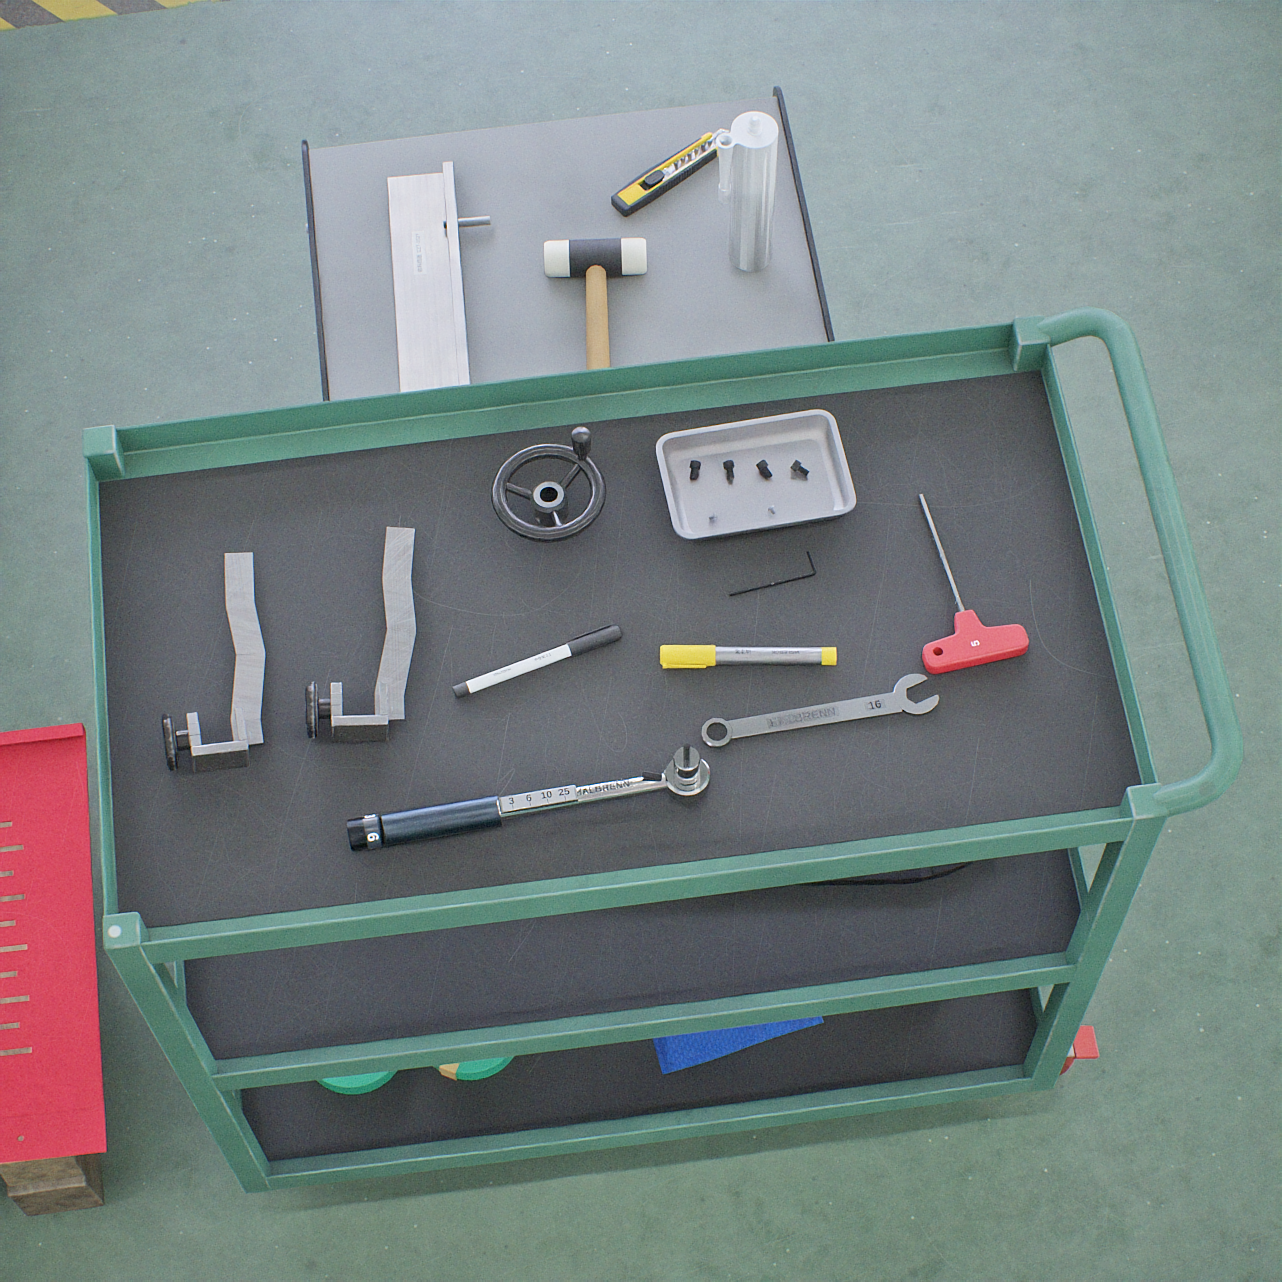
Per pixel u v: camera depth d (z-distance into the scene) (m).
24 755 2.926
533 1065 2.797
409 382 2.821
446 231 2.914
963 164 3.512
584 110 3.562
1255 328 3.384
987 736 2.206
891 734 2.208
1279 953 2.983
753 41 3.616
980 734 2.207
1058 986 2.532
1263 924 3.000
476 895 2.146
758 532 2.301
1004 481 2.322
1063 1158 2.875
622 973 2.479
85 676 3.170
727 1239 2.839
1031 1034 2.805
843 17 3.635
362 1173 2.725
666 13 3.642
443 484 2.328
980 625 2.237
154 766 2.203
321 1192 2.869
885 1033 2.809
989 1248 2.829
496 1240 2.842
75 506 3.282
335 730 2.185
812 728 2.212
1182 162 3.511
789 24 3.630
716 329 2.851
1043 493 2.315
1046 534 2.296
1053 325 2.338
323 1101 2.781
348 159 2.967
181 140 3.550
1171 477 2.240
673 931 2.498
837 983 2.472
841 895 2.513
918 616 2.260
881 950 2.486
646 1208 2.857
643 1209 2.856
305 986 2.476
